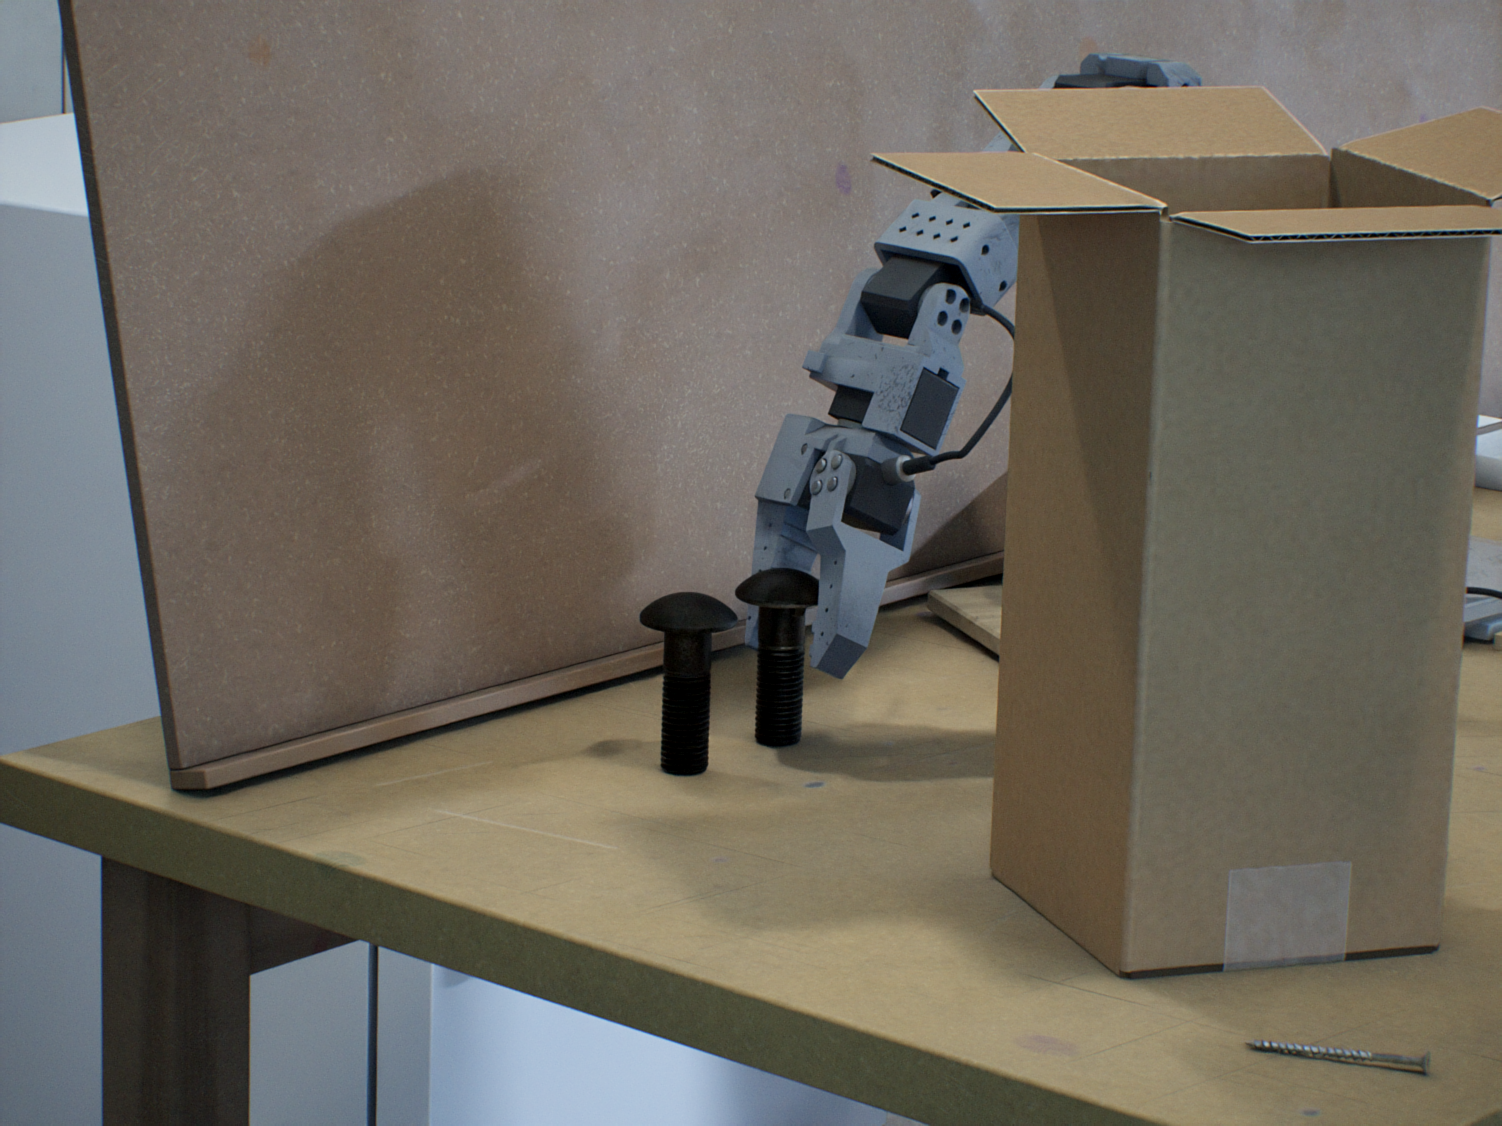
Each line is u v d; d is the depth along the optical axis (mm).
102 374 2871
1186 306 1490
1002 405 1779
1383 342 1518
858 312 1845
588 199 1914
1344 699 1547
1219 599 1521
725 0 1987
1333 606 1536
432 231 1841
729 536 1978
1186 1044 1483
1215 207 1623
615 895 1621
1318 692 1543
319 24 1795
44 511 2922
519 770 1775
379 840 1678
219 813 1705
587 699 1883
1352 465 1525
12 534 2942
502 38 1876
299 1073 2891
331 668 1789
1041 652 1600
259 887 1679
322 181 1794
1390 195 1589
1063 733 1584
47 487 2916
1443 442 1535
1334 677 1543
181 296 1734
